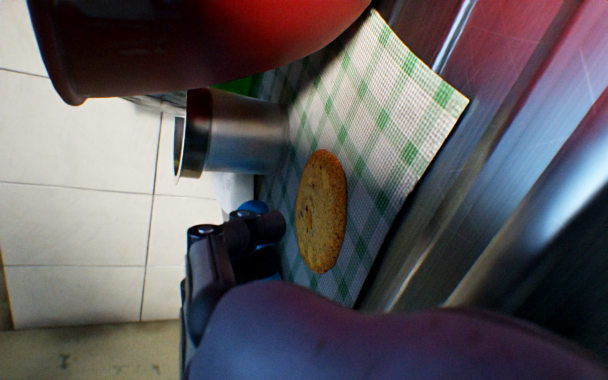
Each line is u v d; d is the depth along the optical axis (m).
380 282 0.189
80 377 0.872
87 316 0.940
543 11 0.120
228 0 0.121
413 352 0.054
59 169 0.695
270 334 0.067
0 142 0.635
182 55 0.137
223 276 0.091
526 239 0.113
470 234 0.133
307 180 0.251
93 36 0.114
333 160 0.228
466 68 0.147
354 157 0.214
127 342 0.966
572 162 0.102
